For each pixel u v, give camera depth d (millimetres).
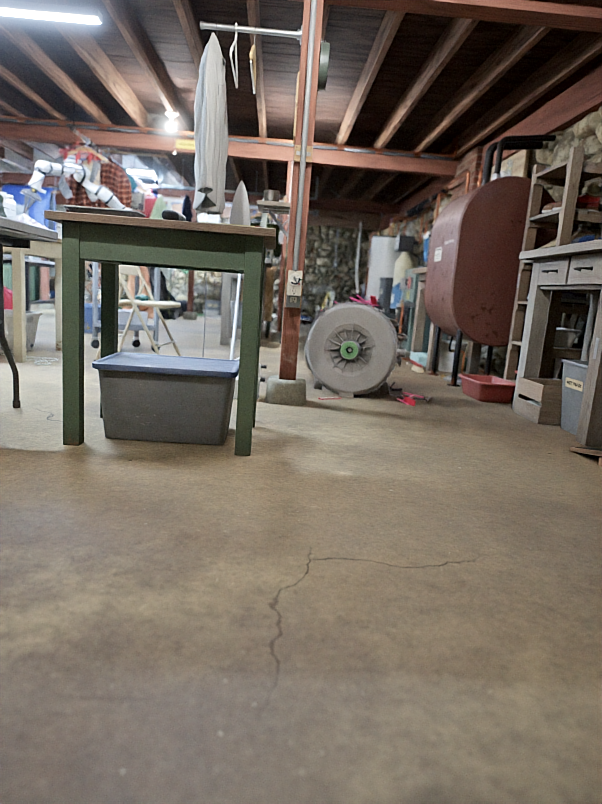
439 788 685
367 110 5297
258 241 1851
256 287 1879
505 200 3768
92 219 1780
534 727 797
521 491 1827
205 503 1528
